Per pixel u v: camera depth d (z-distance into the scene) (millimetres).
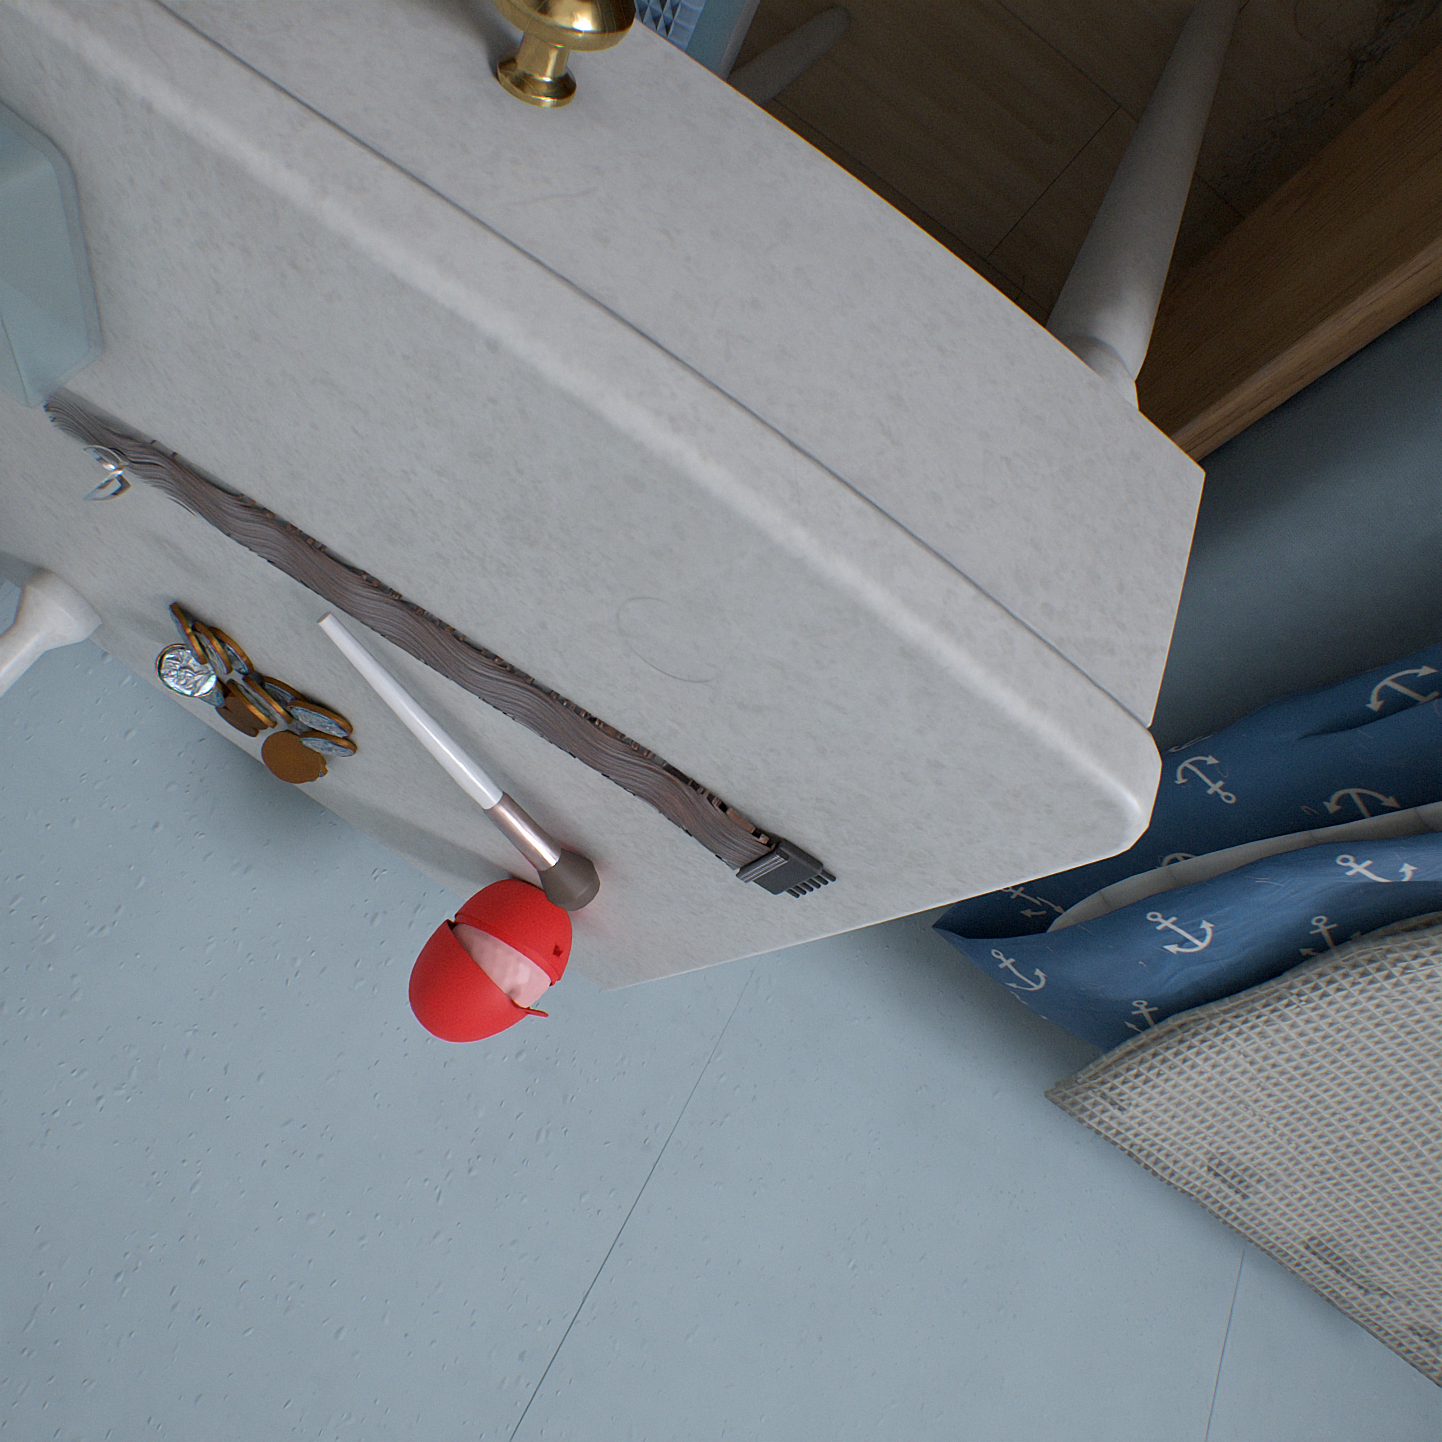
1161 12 617
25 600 432
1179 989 463
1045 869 228
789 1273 559
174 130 161
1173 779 436
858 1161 603
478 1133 520
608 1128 549
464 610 262
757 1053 602
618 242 194
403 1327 468
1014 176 766
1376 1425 700
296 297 186
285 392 216
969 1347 586
